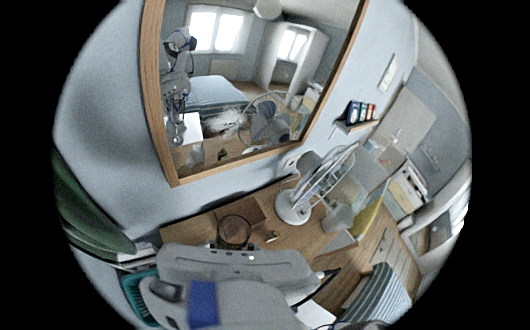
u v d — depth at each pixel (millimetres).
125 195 300
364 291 845
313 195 859
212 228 593
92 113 127
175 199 465
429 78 1059
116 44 90
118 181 258
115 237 241
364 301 693
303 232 681
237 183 640
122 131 200
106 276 261
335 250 865
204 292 69
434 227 1073
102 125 158
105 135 174
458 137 778
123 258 385
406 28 368
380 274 909
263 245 597
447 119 970
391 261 1379
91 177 185
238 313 53
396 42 463
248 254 177
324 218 763
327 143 956
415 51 787
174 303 53
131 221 385
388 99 1344
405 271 1189
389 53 525
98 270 226
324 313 406
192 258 140
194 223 583
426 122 1364
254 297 71
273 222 688
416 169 1754
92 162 173
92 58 68
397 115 1880
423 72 1122
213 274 118
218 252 169
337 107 649
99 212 219
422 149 1550
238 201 721
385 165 2332
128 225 386
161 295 55
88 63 67
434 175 1427
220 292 74
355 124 829
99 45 64
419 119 1485
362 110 817
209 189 547
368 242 1629
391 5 191
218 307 58
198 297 62
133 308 254
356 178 1777
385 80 768
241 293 74
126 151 233
